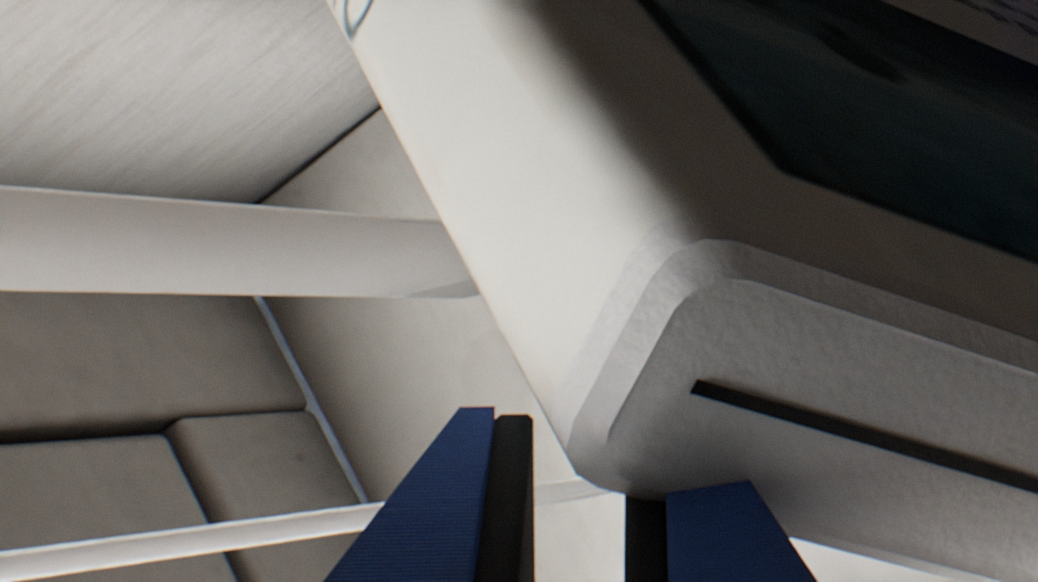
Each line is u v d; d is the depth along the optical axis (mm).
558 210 117
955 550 119
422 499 109
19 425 677
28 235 505
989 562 120
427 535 105
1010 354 116
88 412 704
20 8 634
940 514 118
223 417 761
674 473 110
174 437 740
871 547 117
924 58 173
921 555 118
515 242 119
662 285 107
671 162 115
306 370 813
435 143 132
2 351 688
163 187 781
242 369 787
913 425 115
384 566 102
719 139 123
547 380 112
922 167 140
